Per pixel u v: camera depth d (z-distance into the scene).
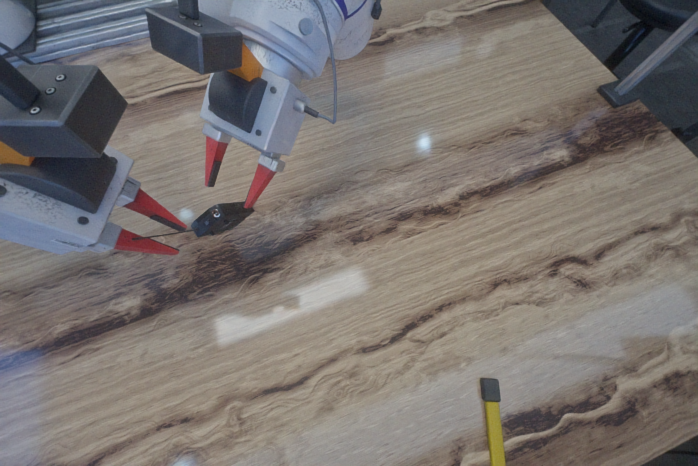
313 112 0.269
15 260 0.468
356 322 0.432
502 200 0.507
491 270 0.461
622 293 0.447
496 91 0.602
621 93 0.578
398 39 0.662
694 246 0.475
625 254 0.470
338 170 0.531
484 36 0.665
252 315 0.436
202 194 0.513
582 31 1.739
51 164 0.166
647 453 0.371
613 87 0.589
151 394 0.397
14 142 0.131
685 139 1.034
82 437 0.379
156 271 0.461
